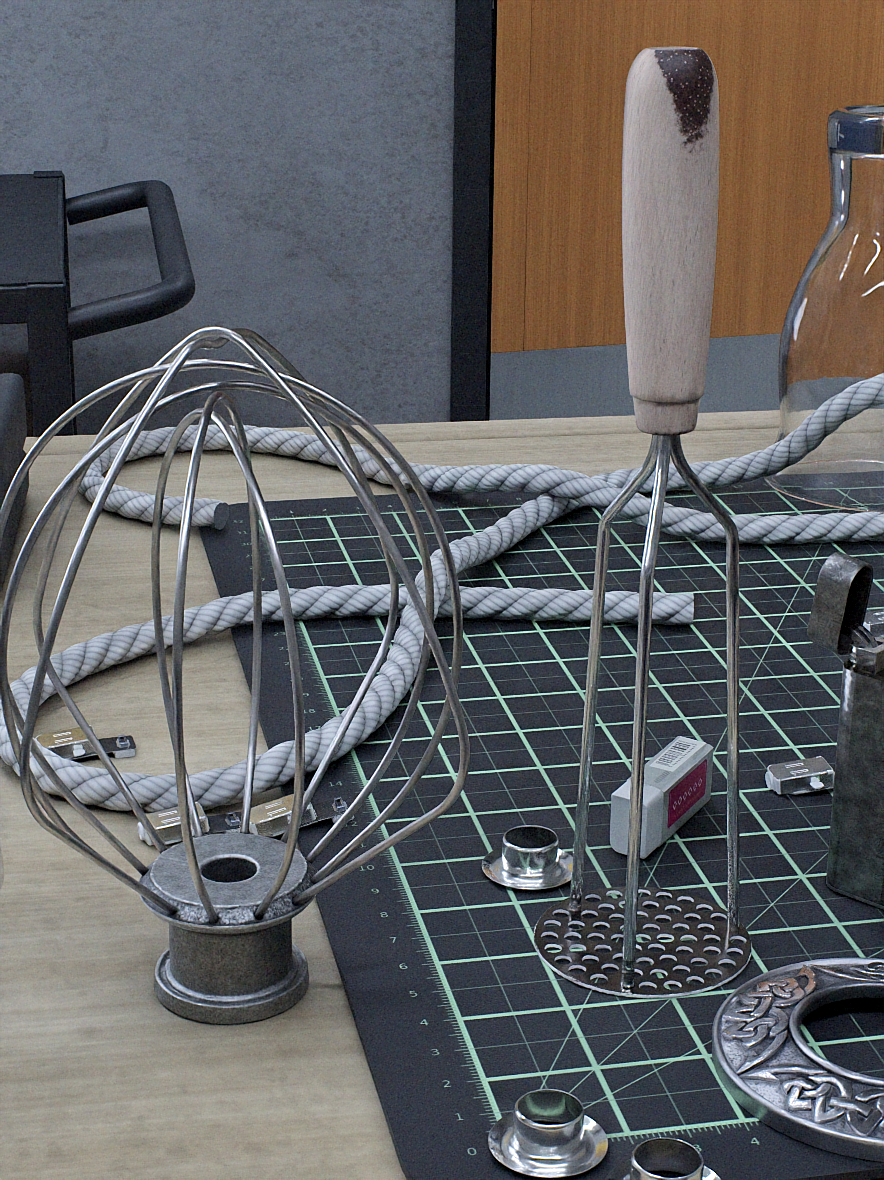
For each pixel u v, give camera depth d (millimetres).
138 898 569
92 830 604
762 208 3688
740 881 575
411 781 506
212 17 2099
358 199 2182
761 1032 494
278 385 469
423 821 479
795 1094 473
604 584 524
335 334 2225
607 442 946
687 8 3531
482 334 2241
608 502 819
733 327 3746
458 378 2253
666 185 473
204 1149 468
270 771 617
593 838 597
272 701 679
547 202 3572
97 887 574
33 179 2037
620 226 3623
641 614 494
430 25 2134
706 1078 490
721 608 757
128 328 2190
